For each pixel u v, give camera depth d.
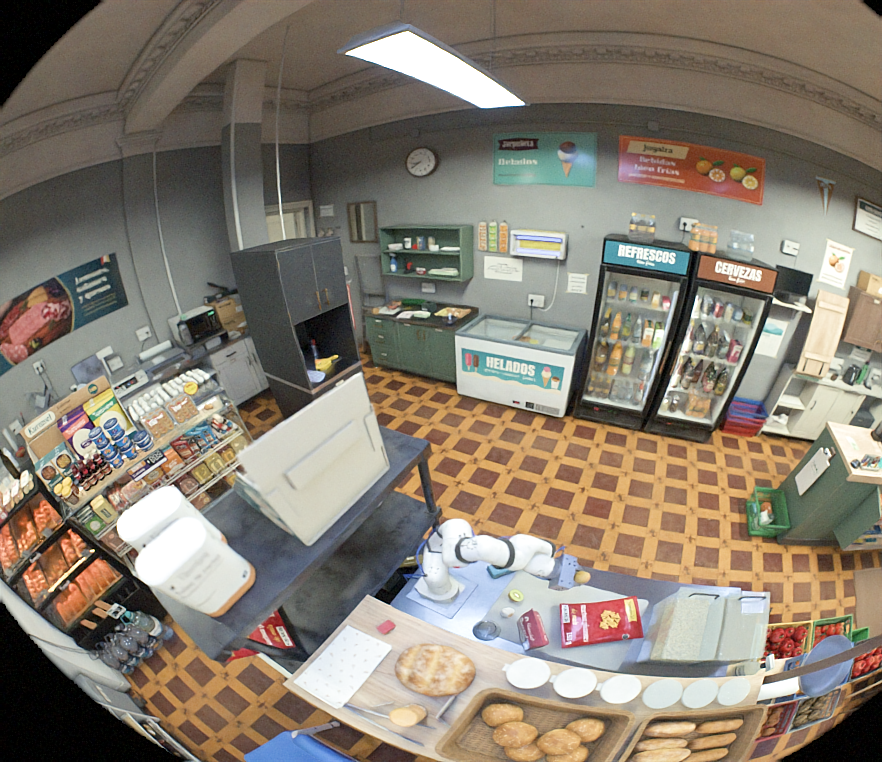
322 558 0.622
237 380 3.118
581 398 3.021
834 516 1.263
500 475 2.572
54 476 0.643
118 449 1.080
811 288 2.111
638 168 2.347
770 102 1.426
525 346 2.959
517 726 0.330
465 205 3.179
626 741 0.238
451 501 2.318
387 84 2.644
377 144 3.145
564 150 2.515
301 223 4.036
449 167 3.017
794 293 2.138
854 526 1.069
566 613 0.861
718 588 0.858
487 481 2.512
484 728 0.348
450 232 3.390
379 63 0.879
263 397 3.481
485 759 0.224
